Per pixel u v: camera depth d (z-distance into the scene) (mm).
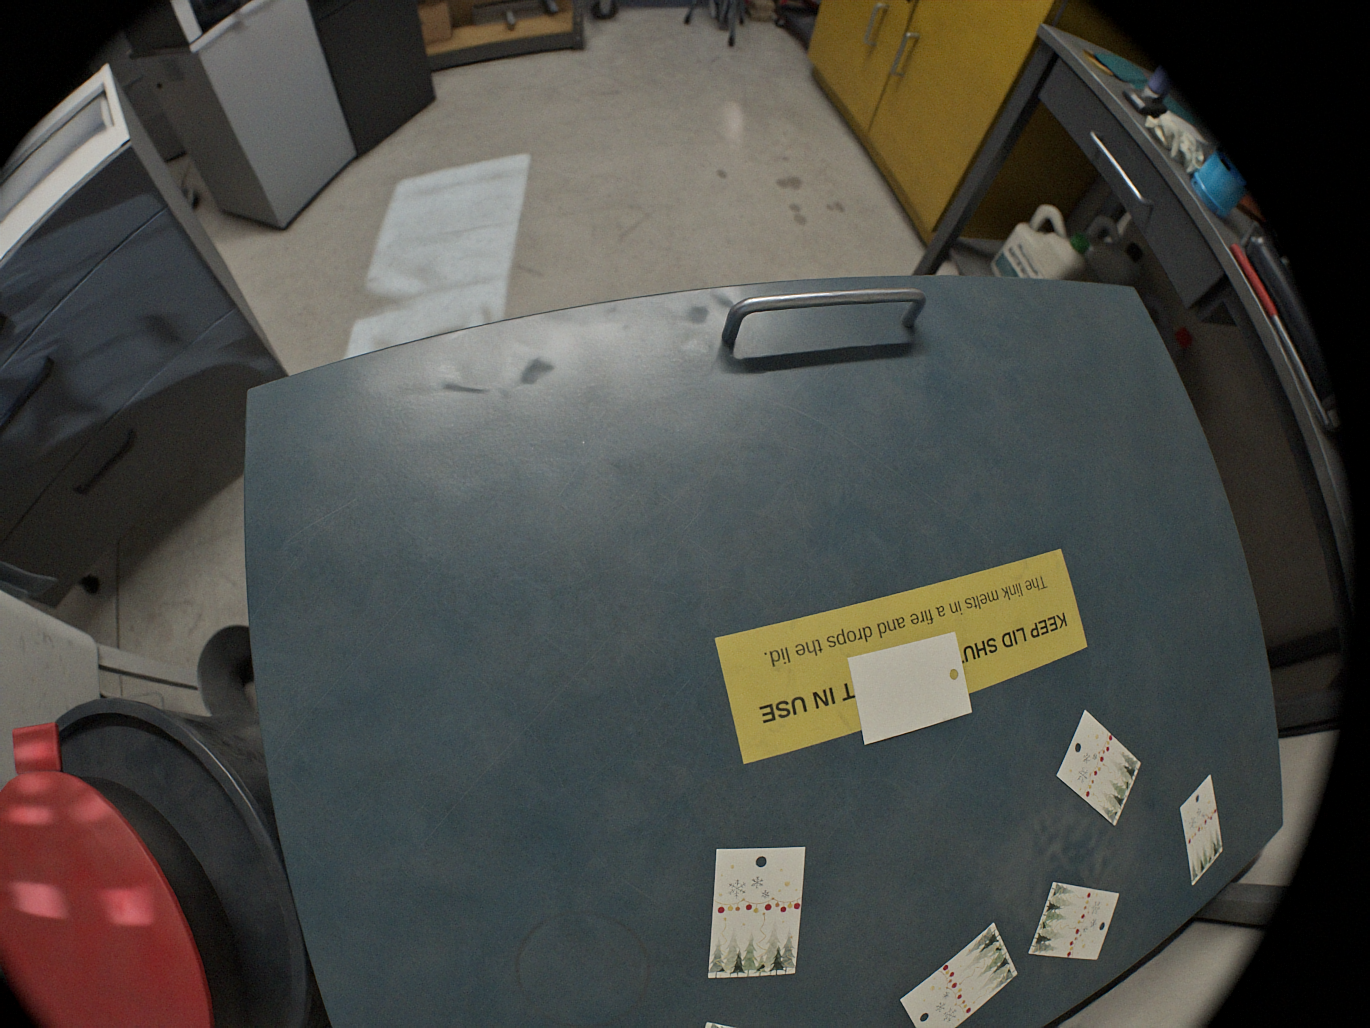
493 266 1504
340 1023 300
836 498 389
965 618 373
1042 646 369
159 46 839
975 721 357
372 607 365
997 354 425
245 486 381
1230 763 348
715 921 326
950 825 341
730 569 376
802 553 380
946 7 972
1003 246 1259
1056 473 402
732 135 1668
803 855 336
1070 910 323
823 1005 313
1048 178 1227
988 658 367
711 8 1751
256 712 1047
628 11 1884
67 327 696
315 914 318
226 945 322
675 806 343
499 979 314
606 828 339
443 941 319
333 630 360
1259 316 521
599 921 325
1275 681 853
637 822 340
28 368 677
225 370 1069
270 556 370
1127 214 1153
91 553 1099
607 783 345
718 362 410
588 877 332
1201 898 319
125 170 582
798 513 386
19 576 638
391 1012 305
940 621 372
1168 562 389
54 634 621
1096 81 635
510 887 329
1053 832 339
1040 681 364
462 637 362
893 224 1599
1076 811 342
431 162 1610
